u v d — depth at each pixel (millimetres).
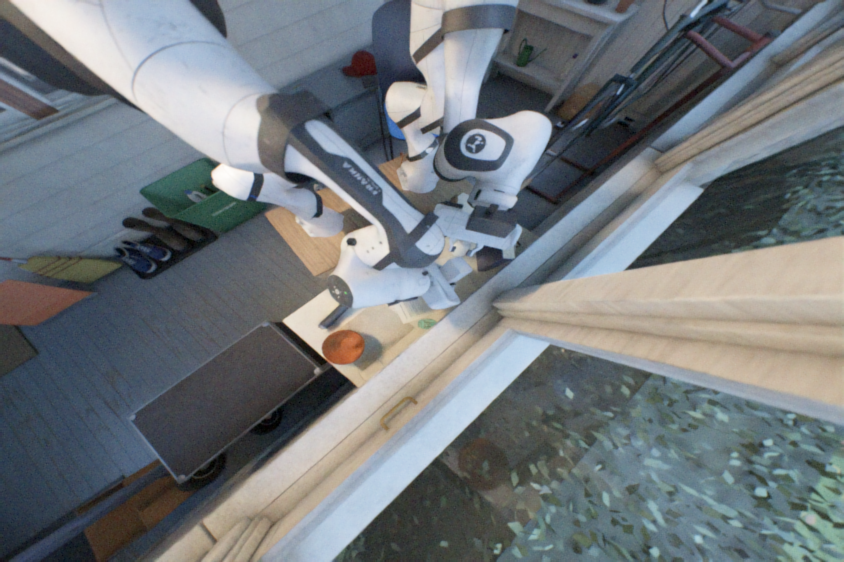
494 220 263
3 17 137
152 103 146
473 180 1598
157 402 660
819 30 676
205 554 364
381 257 251
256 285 1353
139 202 1288
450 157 309
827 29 666
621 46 1428
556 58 1670
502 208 361
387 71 1094
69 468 1066
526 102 1849
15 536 988
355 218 821
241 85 147
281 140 154
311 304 593
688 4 1169
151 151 1140
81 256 1307
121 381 1186
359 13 1231
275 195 505
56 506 1021
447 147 303
